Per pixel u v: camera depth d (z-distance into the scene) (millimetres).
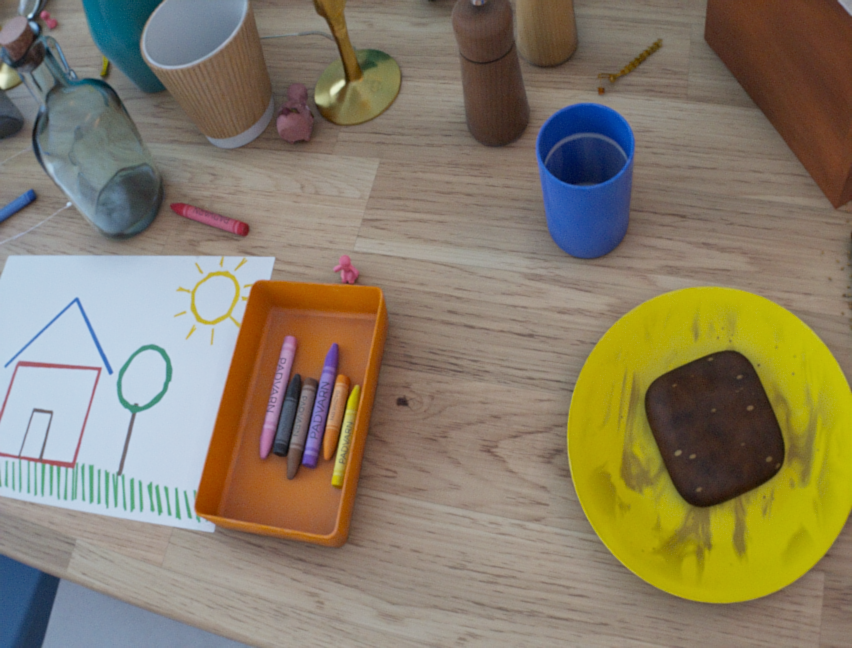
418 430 580
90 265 709
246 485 582
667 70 682
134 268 697
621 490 525
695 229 609
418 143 696
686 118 656
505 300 613
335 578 543
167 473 602
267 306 640
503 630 508
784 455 511
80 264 712
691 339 562
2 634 873
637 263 606
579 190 542
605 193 546
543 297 608
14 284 719
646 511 519
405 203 670
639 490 527
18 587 896
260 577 553
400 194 675
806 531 483
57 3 912
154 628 846
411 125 707
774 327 545
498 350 596
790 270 578
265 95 718
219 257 683
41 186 771
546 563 522
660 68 685
